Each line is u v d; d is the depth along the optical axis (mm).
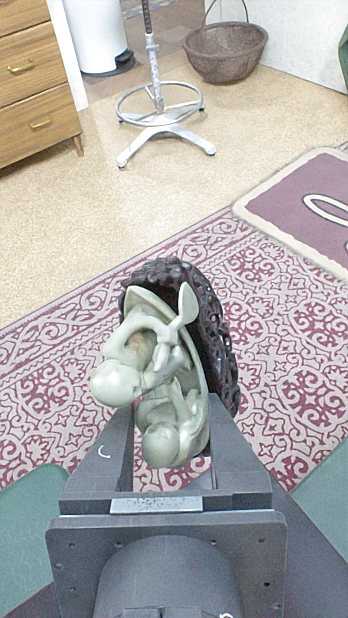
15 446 1249
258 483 220
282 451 1162
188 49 2249
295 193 1779
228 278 1548
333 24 2060
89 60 2589
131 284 294
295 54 2305
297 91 2292
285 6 2194
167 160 2031
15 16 1605
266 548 199
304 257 1558
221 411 279
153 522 197
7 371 1407
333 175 1823
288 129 2084
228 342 323
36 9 1629
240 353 1358
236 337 1395
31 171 2094
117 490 226
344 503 680
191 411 302
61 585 208
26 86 1770
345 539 650
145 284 293
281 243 1619
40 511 721
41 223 1849
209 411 280
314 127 2073
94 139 2208
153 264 312
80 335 1464
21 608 483
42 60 1745
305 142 2006
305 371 1298
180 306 275
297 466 1135
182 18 3070
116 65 2630
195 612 159
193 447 294
